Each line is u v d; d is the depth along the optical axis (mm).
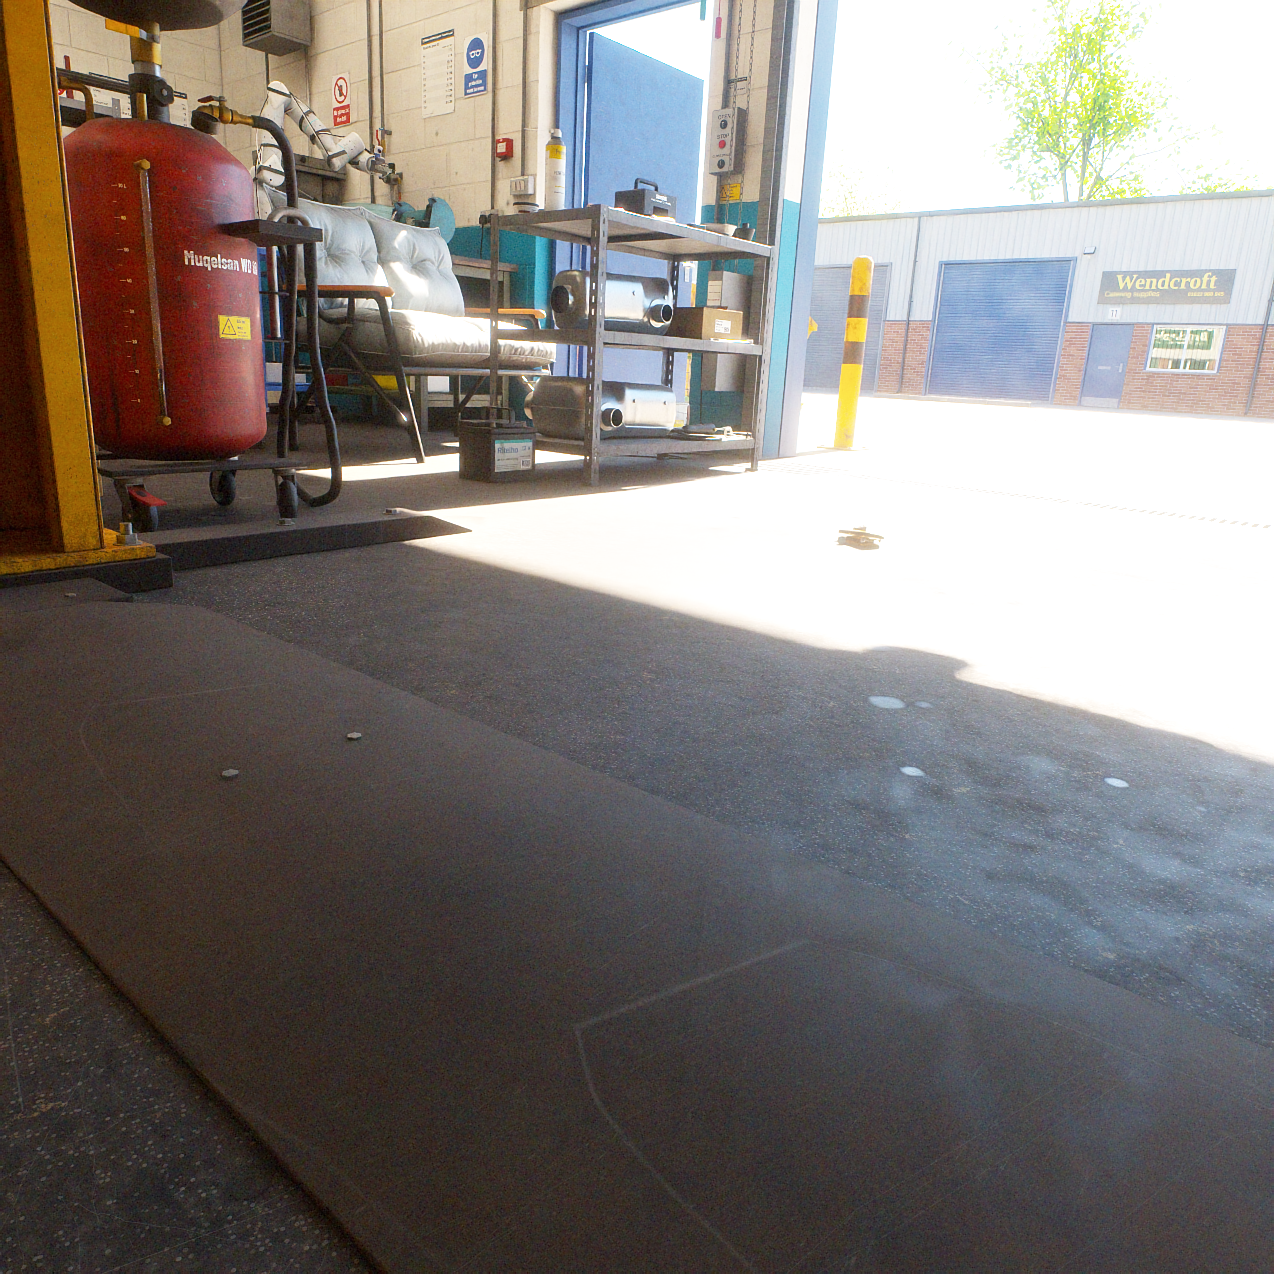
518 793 768
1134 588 1848
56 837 699
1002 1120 443
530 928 579
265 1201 420
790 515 2593
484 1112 451
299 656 1150
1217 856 780
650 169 5382
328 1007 522
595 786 829
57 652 1049
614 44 4962
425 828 696
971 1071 475
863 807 841
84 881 647
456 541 1987
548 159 2932
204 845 673
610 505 2615
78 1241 395
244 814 705
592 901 612
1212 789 914
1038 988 570
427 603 1471
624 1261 381
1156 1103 458
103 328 1793
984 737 1023
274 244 1965
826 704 1103
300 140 6184
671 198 3475
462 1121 448
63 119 4336
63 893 637
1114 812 854
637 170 5303
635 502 2698
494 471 2980
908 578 1835
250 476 2866
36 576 1341
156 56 1815
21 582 1327
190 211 1778
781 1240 383
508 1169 423
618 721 1018
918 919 650
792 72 3838
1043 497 3352
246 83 6479
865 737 1007
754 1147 422
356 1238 400
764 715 1058
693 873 659
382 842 673
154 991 545
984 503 3077
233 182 1844
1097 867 754
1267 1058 530
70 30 5906
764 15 3886
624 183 5247
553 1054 479
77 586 1339
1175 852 784
